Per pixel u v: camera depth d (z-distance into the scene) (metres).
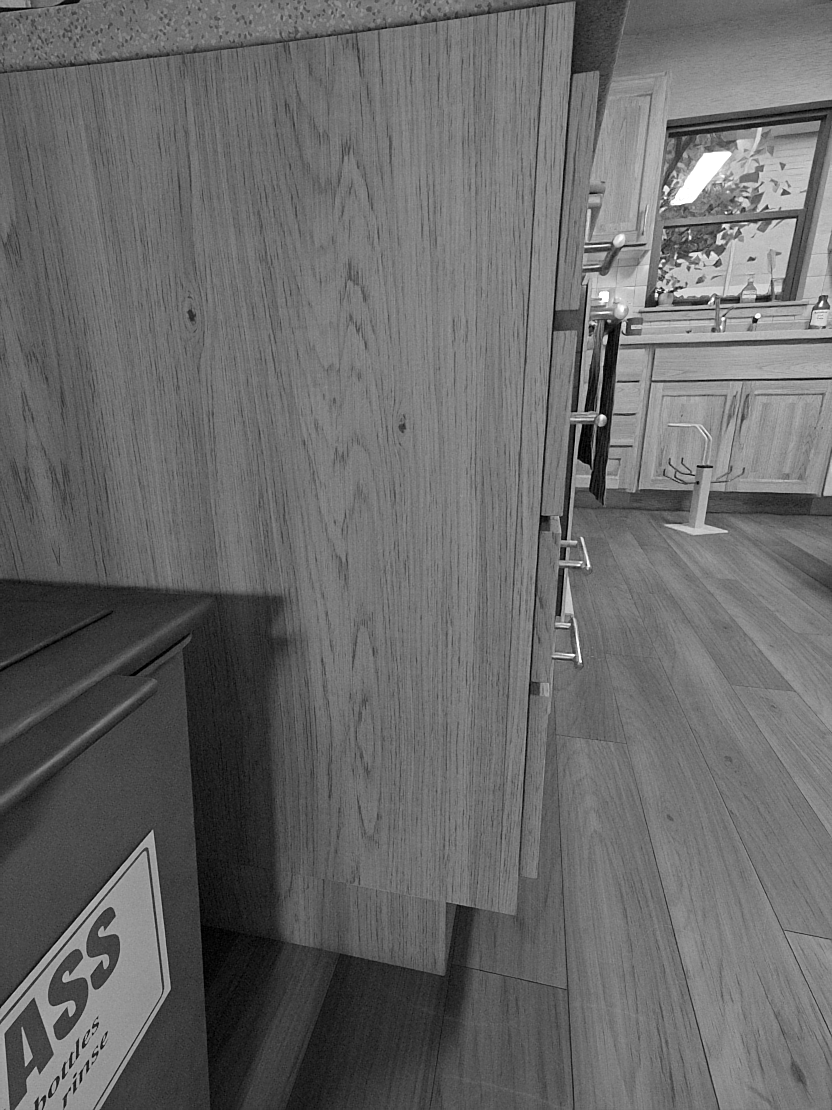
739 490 2.924
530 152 0.391
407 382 0.453
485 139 0.395
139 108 0.438
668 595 1.801
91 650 0.266
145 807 0.306
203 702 0.593
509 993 0.613
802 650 1.420
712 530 2.628
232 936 0.677
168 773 0.324
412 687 0.534
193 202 0.449
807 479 2.845
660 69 3.004
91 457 0.536
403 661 0.528
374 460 0.478
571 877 0.756
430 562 0.493
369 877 0.613
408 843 0.589
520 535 0.469
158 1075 0.346
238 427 0.496
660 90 2.769
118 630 0.288
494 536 0.474
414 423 0.461
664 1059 0.558
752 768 0.976
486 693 0.519
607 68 0.438
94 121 0.448
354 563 0.510
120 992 0.299
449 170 0.405
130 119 0.442
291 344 0.465
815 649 1.426
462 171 0.403
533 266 0.410
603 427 1.047
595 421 0.578
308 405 0.476
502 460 0.455
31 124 0.459
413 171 0.410
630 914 0.704
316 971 0.636
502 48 0.379
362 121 0.408
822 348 2.676
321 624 0.535
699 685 1.248
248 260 0.453
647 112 2.809
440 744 0.545
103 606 0.310
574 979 0.628
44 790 0.236
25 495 0.565
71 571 0.580
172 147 0.441
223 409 0.494
